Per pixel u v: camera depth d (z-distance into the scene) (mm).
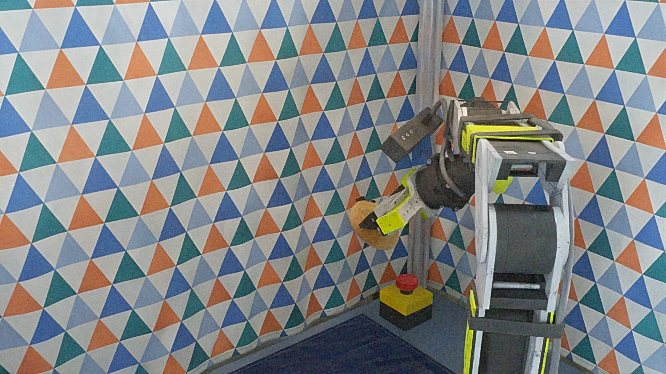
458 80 1125
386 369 1043
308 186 1080
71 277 861
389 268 1269
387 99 1136
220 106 927
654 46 850
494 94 1068
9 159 763
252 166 993
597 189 963
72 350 889
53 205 818
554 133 589
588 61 929
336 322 1171
